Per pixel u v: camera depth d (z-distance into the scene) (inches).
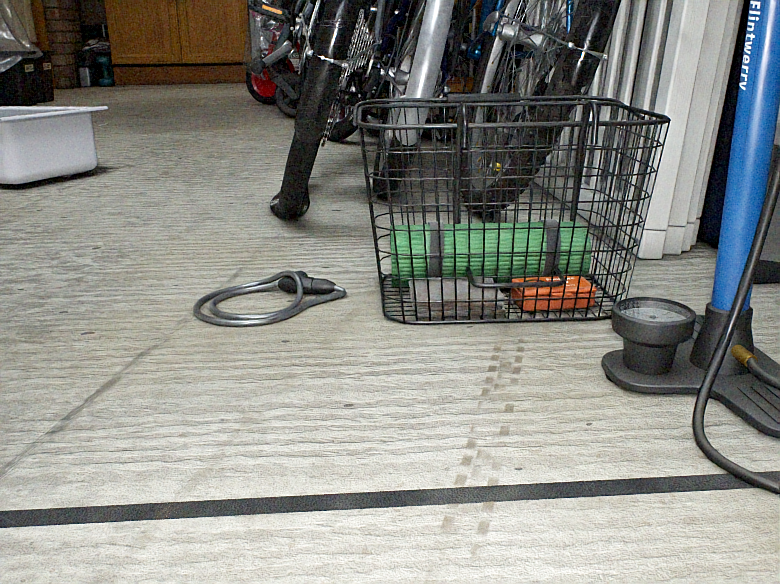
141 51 213.41
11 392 28.71
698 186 44.57
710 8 40.59
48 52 163.16
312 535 20.23
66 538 20.24
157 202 61.83
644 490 21.97
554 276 34.05
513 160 47.05
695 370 28.66
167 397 28.14
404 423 26.01
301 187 49.25
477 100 40.36
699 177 44.40
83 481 22.85
